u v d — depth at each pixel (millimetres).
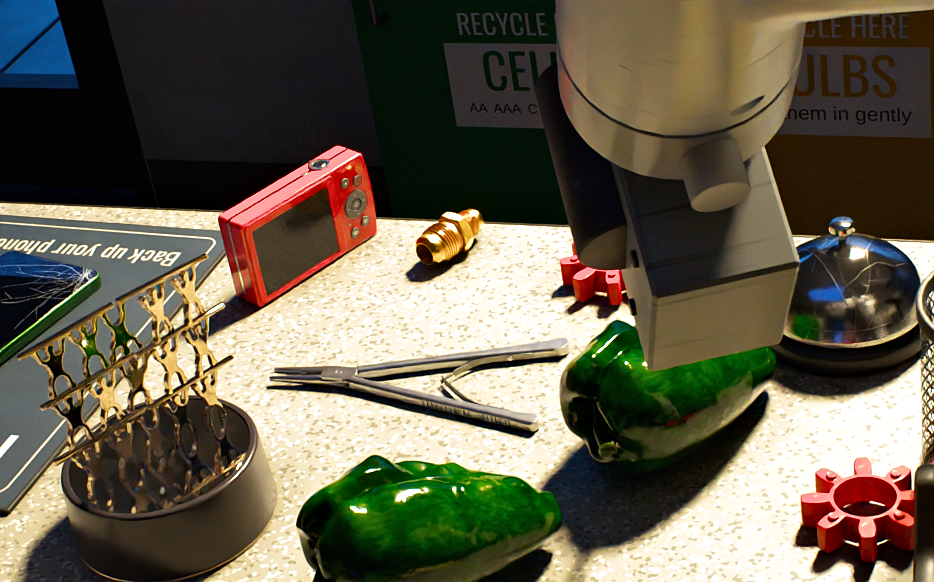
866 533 794
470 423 926
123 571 856
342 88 2845
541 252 1051
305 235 1050
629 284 646
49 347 813
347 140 2896
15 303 1062
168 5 2860
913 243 1005
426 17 2353
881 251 918
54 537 896
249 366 996
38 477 936
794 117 2270
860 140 2260
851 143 2266
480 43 2348
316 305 1038
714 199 566
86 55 3025
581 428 867
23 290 1073
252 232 1021
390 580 776
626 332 866
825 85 2234
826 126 2263
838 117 2252
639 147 570
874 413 887
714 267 589
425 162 2475
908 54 2179
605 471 879
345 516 779
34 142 3160
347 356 991
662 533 836
